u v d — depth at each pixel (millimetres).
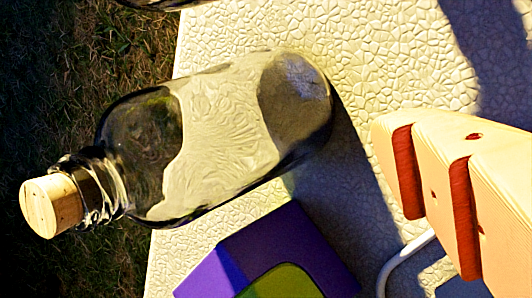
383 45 216
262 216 248
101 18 1492
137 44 1445
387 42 215
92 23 1517
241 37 252
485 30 194
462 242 68
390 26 212
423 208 77
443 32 202
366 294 253
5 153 1949
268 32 243
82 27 1544
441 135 68
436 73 208
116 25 1468
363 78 224
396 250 238
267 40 245
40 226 178
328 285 245
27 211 180
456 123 70
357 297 257
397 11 209
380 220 239
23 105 1806
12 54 1761
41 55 1680
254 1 243
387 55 216
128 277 1753
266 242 242
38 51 1683
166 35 1381
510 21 189
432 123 71
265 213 273
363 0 215
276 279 235
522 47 189
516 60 191
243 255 234
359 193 241
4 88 1839
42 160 1802
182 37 271
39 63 1697
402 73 215
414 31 208
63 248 1914
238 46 254
